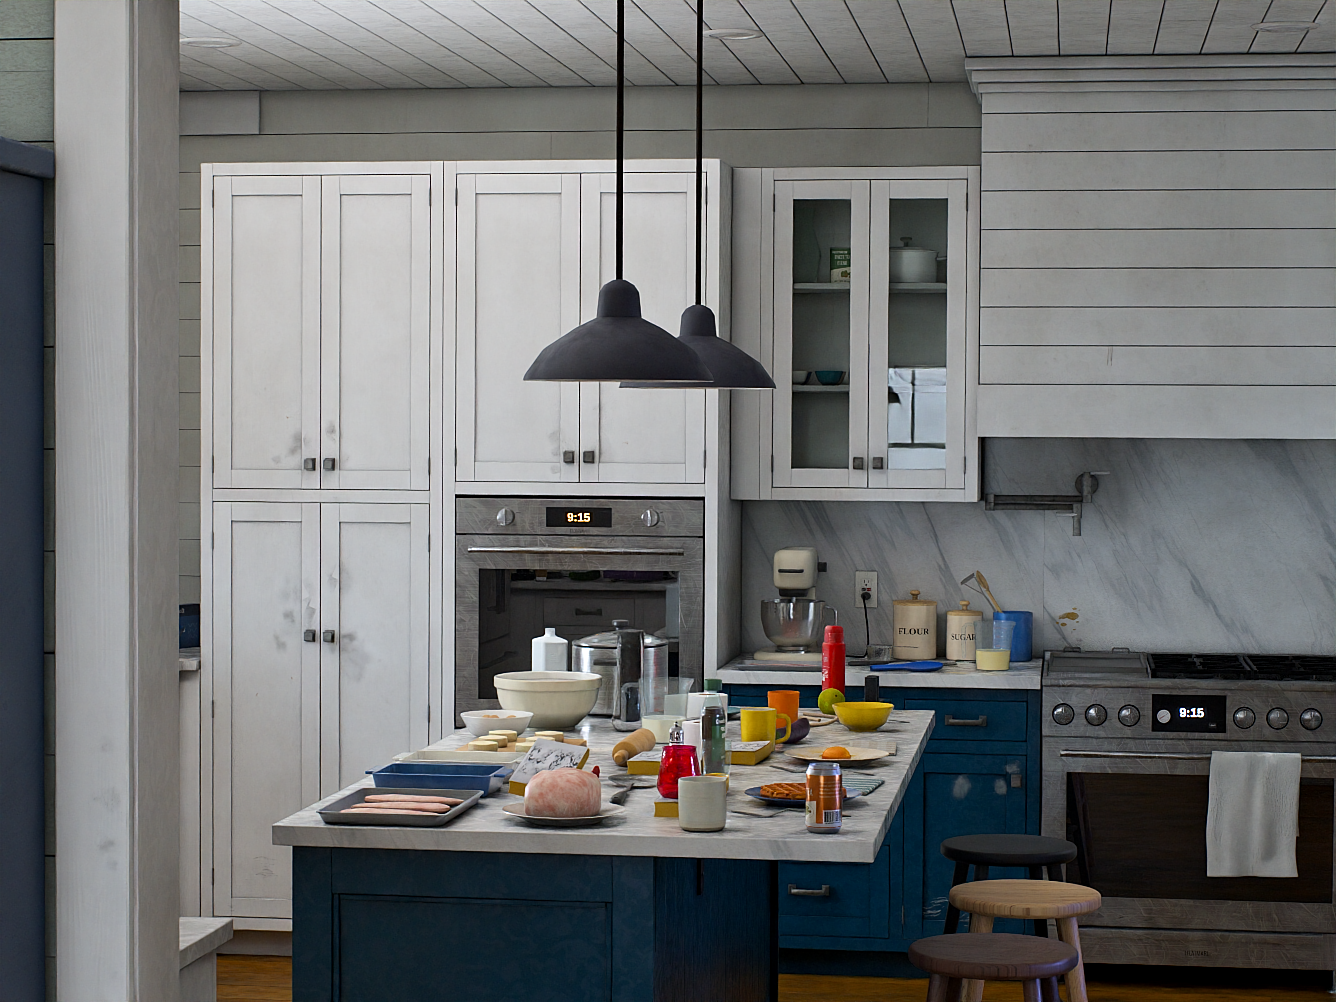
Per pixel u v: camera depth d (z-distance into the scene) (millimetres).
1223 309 7969
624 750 5814
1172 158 7977
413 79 8644
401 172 8248
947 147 8626
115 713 3207
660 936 5147
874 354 8349
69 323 3201
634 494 8175
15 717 3126
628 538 8177
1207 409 7978
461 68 8349
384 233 8269
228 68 8375
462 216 8225
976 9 7094
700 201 6540
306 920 5015
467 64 8255
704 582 8340
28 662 3164
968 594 8639
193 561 9022
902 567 8666
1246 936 7902
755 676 8111
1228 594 8523
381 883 4992
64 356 3203
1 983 3092
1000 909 5754
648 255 8155
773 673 8103
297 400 8324
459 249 8229
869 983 8083
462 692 8264
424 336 8253
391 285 8271
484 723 6248
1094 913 7986
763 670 8136
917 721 6773
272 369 8332
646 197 8151
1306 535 8483
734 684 8149
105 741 3210
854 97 8663
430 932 4995
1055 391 8040
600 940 4950
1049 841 6615
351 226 8283
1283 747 7894
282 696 8359
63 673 3215
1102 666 8237
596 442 8187
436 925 4993
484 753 5735
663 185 8134
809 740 6357
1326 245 7921
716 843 4871
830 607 8367
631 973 4931
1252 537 8507
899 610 8526
